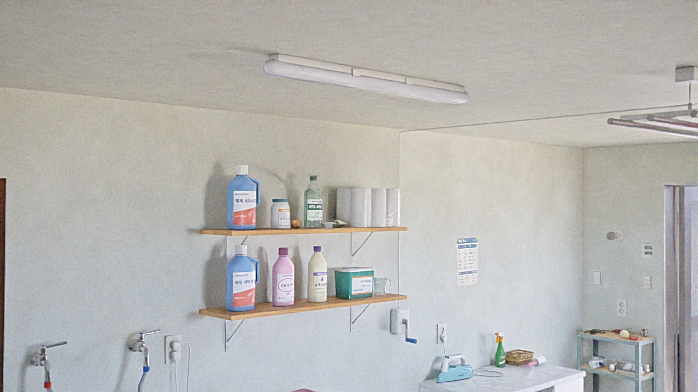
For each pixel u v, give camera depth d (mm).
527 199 5099
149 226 3174
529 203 5115
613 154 5423
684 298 5245
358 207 3704
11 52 2135
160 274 3208
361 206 3702
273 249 3622
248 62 2259
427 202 4395
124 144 3100
